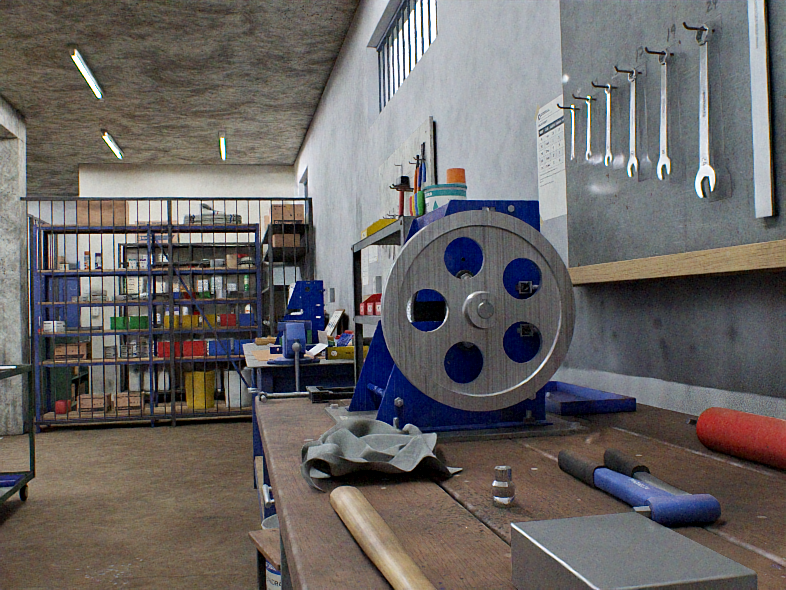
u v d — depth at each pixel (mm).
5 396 7003
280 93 6781
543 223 2027
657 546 489
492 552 627
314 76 6313
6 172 7057
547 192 1994
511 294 1254
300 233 8680
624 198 1543
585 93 1702
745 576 435
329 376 3000
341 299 5891
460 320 1146
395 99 3814
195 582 3071
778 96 1097
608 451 918
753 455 918
